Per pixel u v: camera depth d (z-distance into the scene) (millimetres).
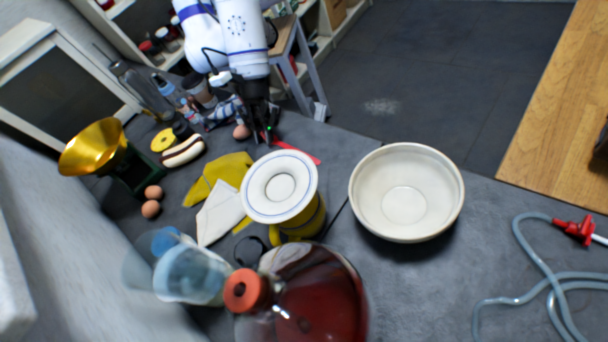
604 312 367
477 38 1940
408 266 475
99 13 1118
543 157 500
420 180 529
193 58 740
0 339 240
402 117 1775
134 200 805
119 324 386
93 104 957
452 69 1859
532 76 1630
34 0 1153
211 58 742
